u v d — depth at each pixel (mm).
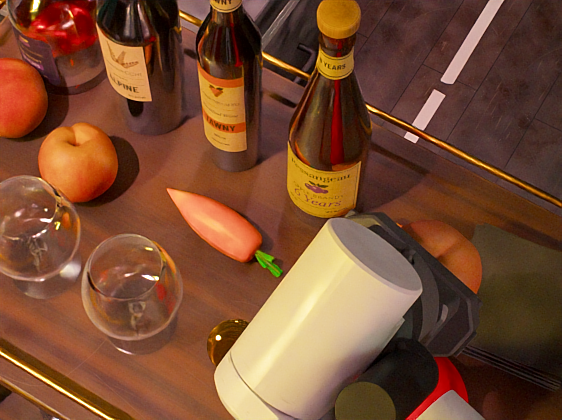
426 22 2306
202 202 1170
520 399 1117
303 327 632
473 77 2245
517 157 2163
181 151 1244
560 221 1206
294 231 1200
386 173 1232
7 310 1159
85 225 1203
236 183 1226
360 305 623
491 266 1151
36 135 1254
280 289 652
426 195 1220
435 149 2171
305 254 646
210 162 1238
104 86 1283
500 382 1125
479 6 2324
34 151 1244
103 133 1188
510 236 1166
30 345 1142
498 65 2258
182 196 1178
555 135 2185
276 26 1837
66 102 1273
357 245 638
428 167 1235
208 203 1169
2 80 1193
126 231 1200
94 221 1206
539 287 1141
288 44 1939
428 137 1197
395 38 2288
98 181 1171
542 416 1109
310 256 639
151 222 1205
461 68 2253
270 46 1861
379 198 1218
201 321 1154
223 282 1174
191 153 1243
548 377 1101
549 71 2252
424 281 740
